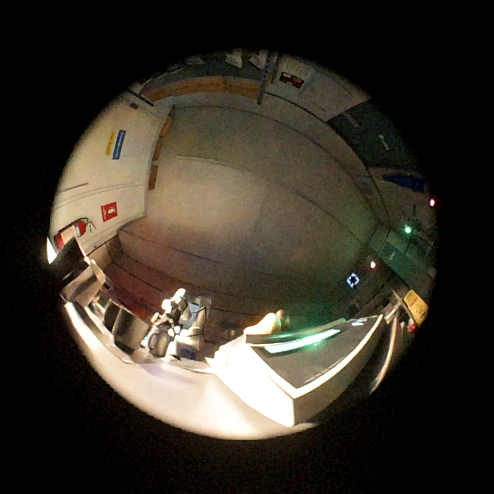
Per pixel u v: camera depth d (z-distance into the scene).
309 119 0.562
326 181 1.328
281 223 1.755
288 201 1.563
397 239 0.858
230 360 0.092
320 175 1.290
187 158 1.155
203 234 1.842
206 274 2.343
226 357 0.111
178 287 2.291
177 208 1.580
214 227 1.781
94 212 0.308
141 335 0.093
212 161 1.205
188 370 0.127
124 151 0.342
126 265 1.861
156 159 0.968
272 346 0.086
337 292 2.801
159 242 1.907
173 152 1.075
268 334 0.117
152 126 0.458
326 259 2.201
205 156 1.191
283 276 2.407
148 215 1.587
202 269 2.265
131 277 1.720
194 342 0.420
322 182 1.348
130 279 1.661
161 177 1.266
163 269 2.318
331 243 1.967
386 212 0.938
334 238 1.901
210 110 0.734
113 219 0.618
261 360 0.055
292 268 2.285
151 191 1.361
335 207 1.553
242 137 1.057
